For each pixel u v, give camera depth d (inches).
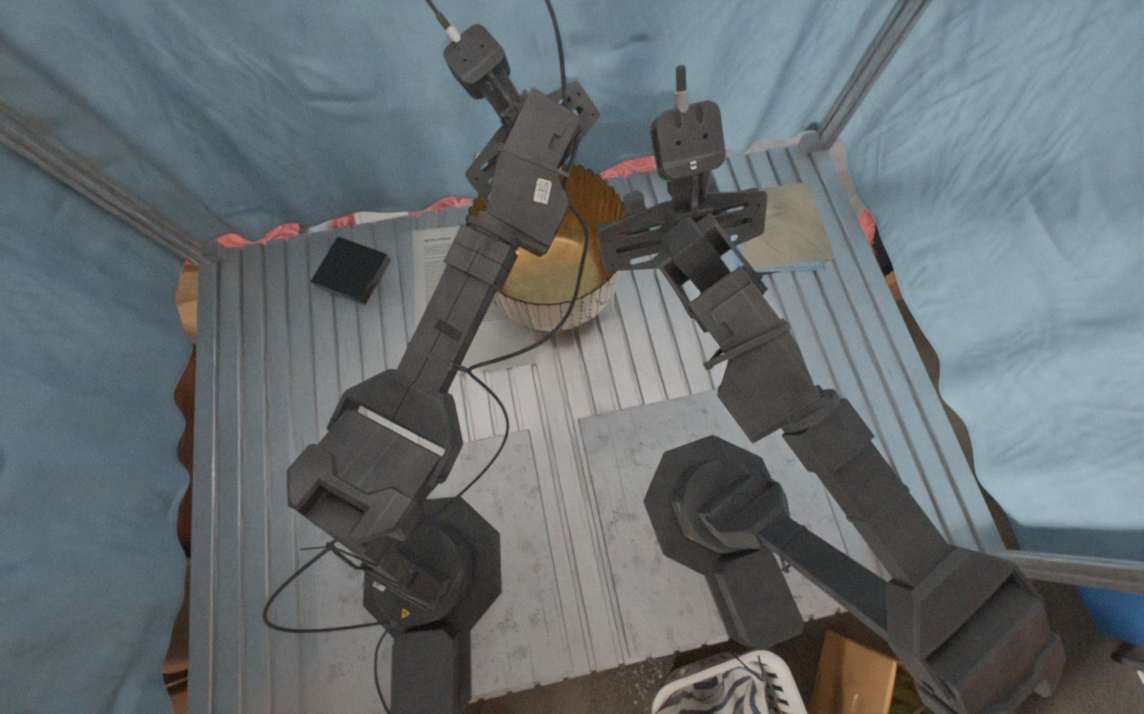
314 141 30.16
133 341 29.56
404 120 29.80
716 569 28.31
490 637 27.87
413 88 27.93
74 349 26.40
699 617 28.14
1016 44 24.26
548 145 15.09
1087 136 22.12
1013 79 24.96
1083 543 26.05
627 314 34.61
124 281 30.74
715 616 28.15
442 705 25.05
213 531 30.39
